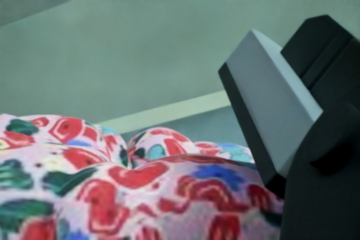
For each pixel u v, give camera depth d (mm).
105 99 183
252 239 79
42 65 181
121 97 183
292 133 63
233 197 80
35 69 181
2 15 180
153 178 83
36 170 84
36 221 81
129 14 183
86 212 80
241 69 85
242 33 186
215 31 185
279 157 63
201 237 78
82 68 182
